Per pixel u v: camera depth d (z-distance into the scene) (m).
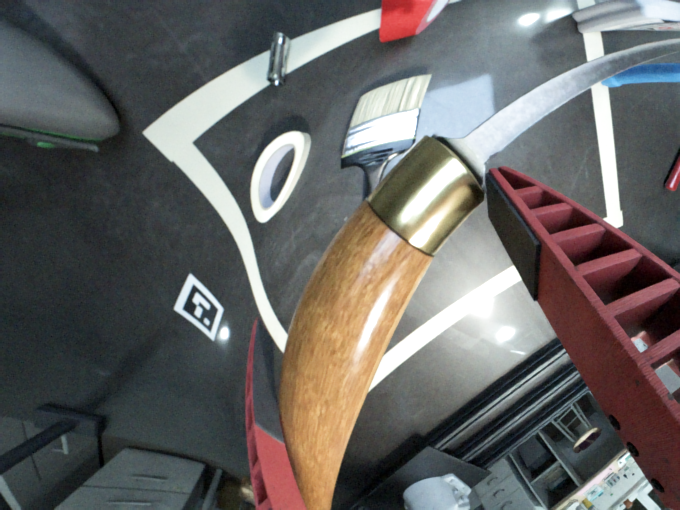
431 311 0.337
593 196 0.412
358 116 0.081
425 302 0.322
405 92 0.110
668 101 0.355
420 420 0.428
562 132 0.299
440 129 0.194
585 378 0.052
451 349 0.401
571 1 0.096
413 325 0.326
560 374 0.663
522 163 0.297
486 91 0.193
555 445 2.487
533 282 0.051
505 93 0.210
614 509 2.201
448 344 0.391
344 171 0.132
